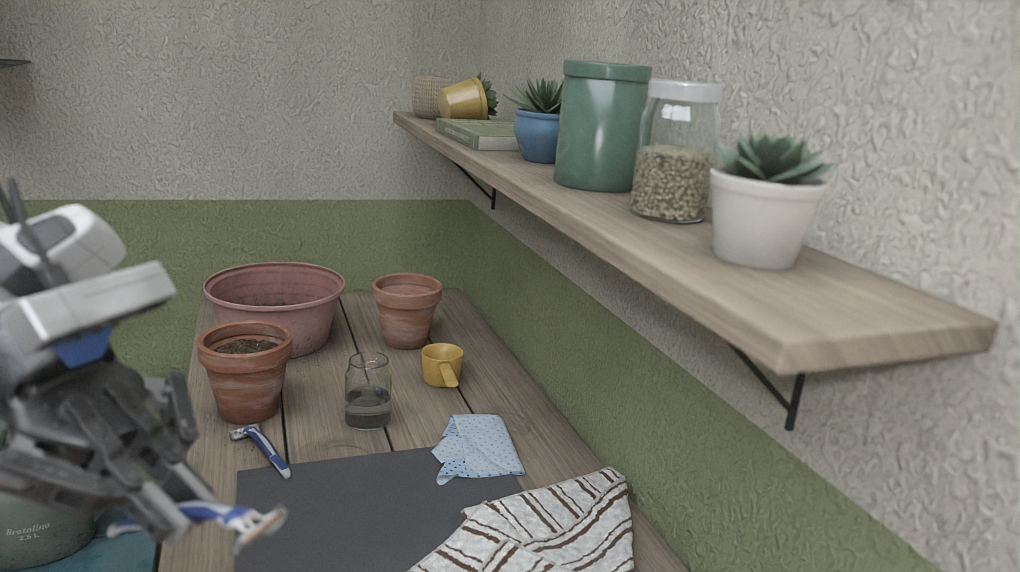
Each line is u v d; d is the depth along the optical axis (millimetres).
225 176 1331
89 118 1222
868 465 546
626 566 720
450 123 1039
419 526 785
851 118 548
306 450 915
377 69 1364
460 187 1504
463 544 749
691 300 451
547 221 664
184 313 1388
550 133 845
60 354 418
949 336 419
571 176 727
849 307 433
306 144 1363
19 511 1191
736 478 699
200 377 1078
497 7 1294
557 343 1099
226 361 902
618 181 723
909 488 513
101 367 457
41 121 1199
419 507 817
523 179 760
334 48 1324
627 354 893
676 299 467
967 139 461
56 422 413
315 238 1430
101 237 464
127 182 1276
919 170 494
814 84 582
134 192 1285
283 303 1291
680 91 578
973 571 469
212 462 874
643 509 872
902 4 502
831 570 587
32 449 400
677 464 797
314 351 1198
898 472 521
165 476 444
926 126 488
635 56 846
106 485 404
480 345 1275
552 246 1102
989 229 449
